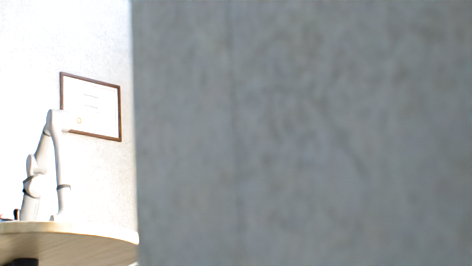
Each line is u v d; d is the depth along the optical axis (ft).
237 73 1.818
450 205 1.369
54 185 11.588
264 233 1.689
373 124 1.513
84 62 12.451
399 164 1.458
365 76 1.543
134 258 8.167
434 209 1.391
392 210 1.456
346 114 1.565
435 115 1.415
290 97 1.684
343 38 1.596
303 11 1.689
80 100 12.216
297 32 1.694
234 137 1.798
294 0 1.713
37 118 11.649
